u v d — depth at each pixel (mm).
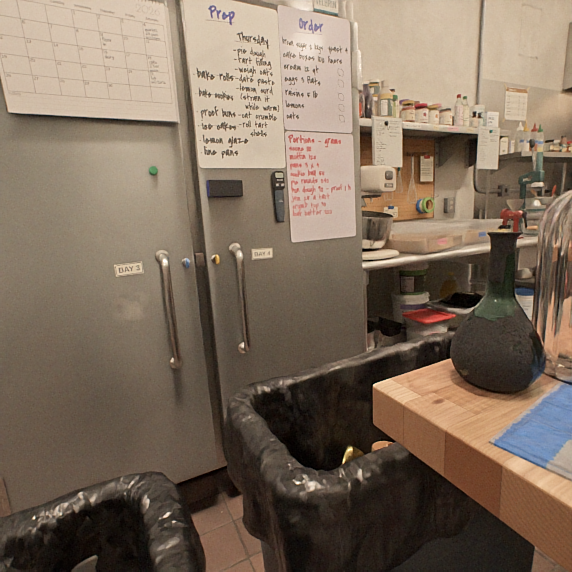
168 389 1136
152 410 1124
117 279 1021
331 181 1281
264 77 1114
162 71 964
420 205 2689
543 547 218
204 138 1063
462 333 331
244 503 438
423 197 2765
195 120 1043
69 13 857
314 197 1260
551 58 3228
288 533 339
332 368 597
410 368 661
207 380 1191
